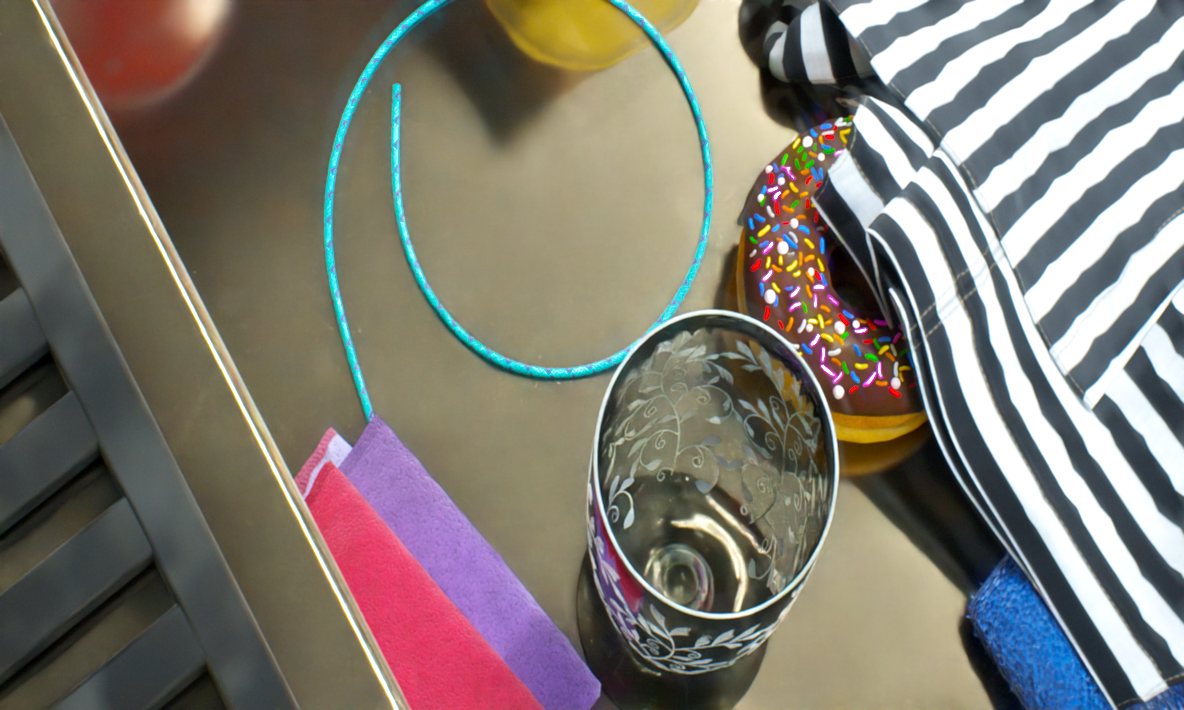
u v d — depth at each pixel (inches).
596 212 42.24
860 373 40.05
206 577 15.88
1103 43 42.27
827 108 43.13
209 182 41.76
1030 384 40.63
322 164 42.03
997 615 40.24
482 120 42.50
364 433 40.15
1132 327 41.29
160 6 42.53
